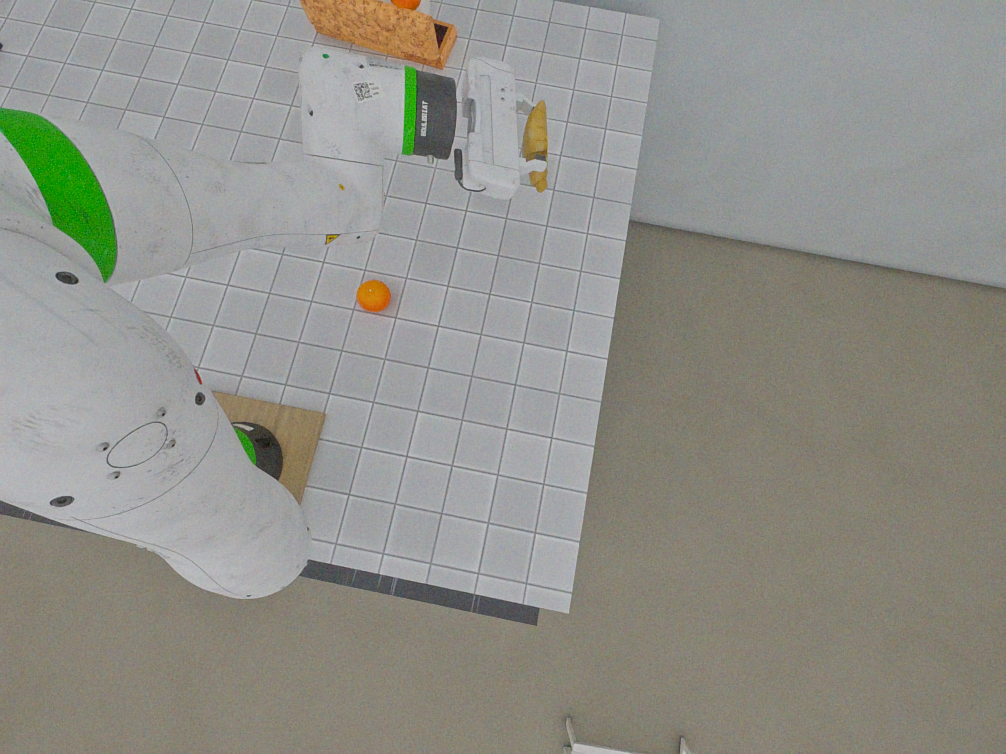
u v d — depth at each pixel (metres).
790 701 1.468
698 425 1.656
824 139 1.268
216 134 0.898
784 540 1.575
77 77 0.920
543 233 0.863
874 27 0.966
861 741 1.447
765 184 1.484
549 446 0.777
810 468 1.630
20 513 0.742
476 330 0.819
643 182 1.591
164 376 0.206
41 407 0.166
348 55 0.510
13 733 1.414
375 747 1.421
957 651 1.509
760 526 1.584
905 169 1.316
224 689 1.448
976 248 1.594
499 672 1.472
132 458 0.207
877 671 1.492
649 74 0.946
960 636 1.519
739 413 1.669
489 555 0.737
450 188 0.881
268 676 1.458
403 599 1.514
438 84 0.537
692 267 1.792
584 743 1.321
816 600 1.535
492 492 0.759
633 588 1.533
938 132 1.179
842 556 1.567
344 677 1.461
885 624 1.523
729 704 1.463
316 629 1.490
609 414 1.660
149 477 0.225
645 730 1.443
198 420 0.244
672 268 1.789
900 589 1.547
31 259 0.201
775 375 1.702
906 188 1.385
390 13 0.828
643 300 1.758
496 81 0.602
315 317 0.820
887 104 1.130
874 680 1.486
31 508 0.208
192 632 1.482
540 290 0.838
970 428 1.671
